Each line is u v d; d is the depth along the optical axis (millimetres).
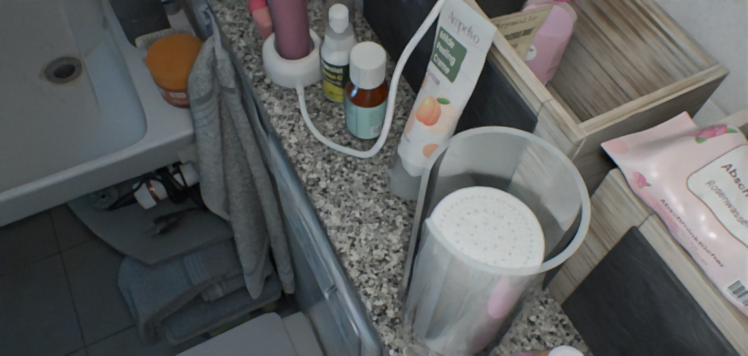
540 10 370
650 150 273
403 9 438
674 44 356
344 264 411
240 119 711
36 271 1701
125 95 991
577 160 337
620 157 278
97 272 1703
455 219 291
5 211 866
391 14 462
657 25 362
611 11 392
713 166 263
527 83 330
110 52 1032
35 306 1650
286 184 599
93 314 1642
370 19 509
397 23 458
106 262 1719
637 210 286
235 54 507
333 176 444
